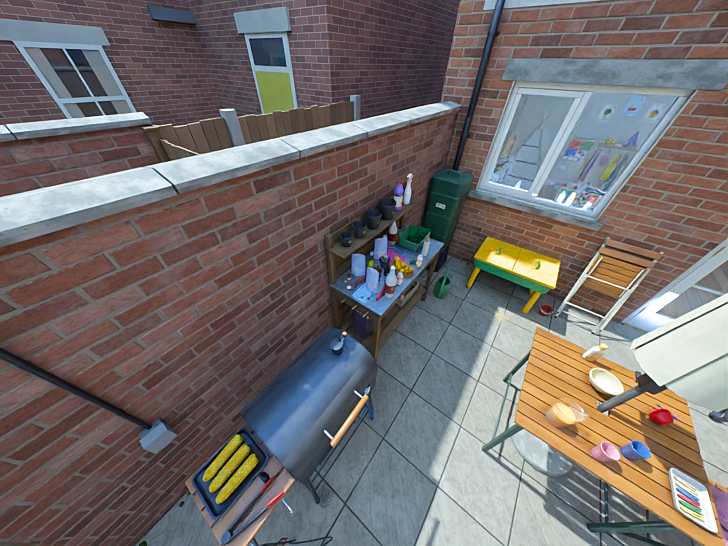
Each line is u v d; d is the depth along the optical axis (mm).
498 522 1521
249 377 1624
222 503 965
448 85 2519
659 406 1376
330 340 1333
